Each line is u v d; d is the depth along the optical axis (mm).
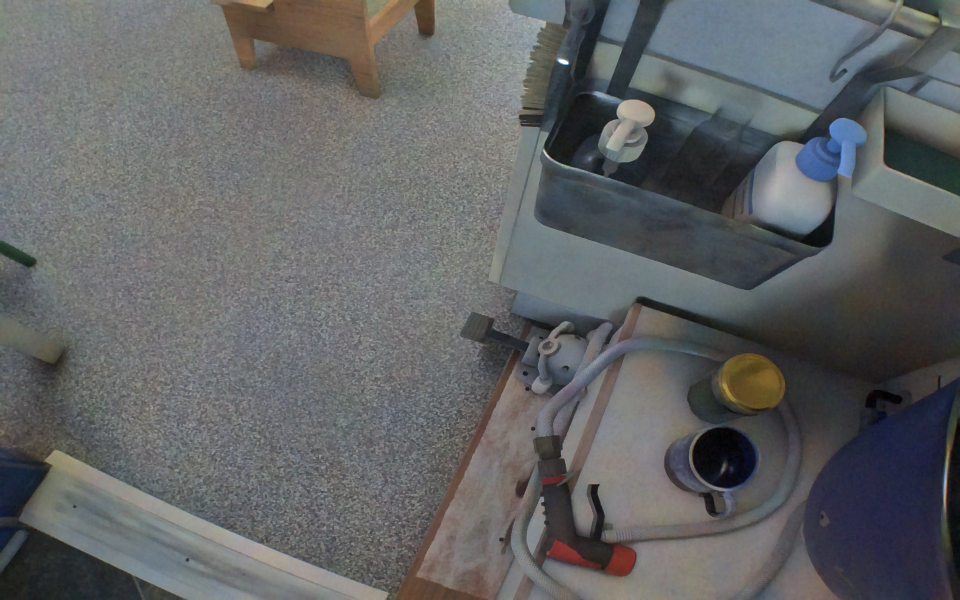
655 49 423
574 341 908
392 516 864
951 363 669
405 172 1177
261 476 873
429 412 949
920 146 384
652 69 441
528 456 904
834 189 398
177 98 1238
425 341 1008
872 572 370
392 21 1188
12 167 1113
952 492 325
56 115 1192
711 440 708
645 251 510
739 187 478
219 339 975
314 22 1084
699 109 464
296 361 970
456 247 1102
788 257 435
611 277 798
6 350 922
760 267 466
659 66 436
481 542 834
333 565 818
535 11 426
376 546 839
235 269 1042
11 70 1255
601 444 706
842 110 401
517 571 752
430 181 1171
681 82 443
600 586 623
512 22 1454
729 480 659
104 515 800
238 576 783
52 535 782
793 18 351
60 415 879
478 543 832
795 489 693
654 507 672
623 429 718
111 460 855
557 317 995
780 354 785
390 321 1020
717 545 653
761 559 647
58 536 782
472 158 1209
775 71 399
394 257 1081
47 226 1050
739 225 415
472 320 937
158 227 1070
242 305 1009
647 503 674
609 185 425
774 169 408
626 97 477
